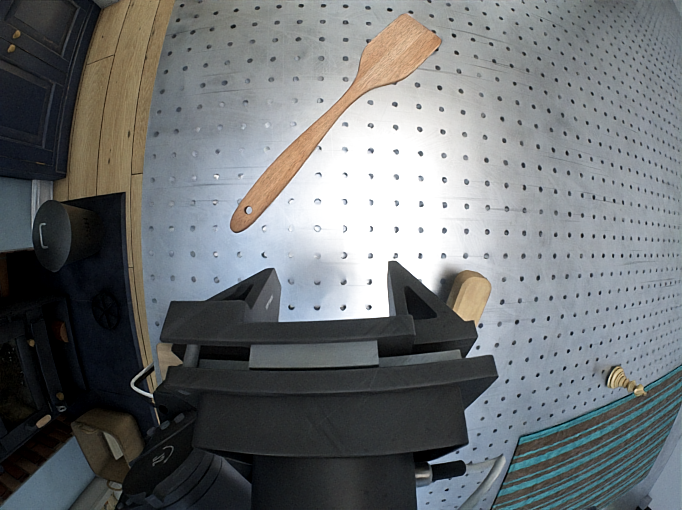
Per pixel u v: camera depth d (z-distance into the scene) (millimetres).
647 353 344
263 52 282
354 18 283
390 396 83
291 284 304
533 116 301
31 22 520
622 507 401
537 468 337
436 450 104
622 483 374
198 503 122
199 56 278
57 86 819
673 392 360
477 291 261
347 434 76
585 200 312
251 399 85
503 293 313
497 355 319
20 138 679
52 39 686
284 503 67
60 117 890
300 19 281
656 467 398
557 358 325
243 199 285
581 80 300
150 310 296
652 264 328
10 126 606
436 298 130
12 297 849
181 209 290
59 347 1010
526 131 302
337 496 66
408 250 304
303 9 280
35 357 750
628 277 325
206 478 135
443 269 308
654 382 347
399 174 299
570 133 305
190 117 284
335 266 302
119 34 954
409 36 282
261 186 285
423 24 287
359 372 85
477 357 84
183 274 295
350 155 295
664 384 352
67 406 869
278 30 281
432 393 82
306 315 304
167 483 116
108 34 948
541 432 330
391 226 302
